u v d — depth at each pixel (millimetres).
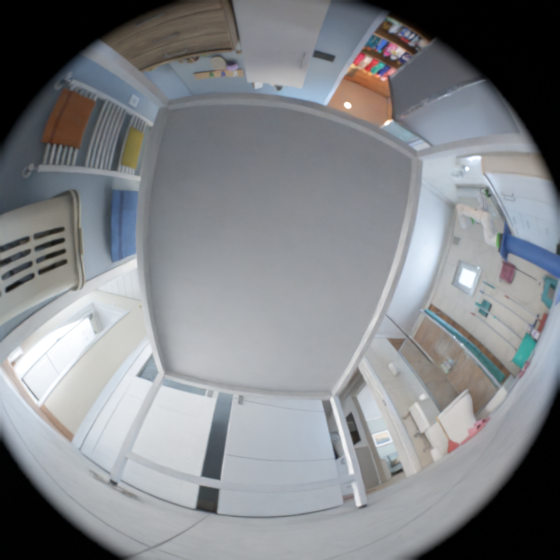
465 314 1683
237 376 931
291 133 472
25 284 157
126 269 1091
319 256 664
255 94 365
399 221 593
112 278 947
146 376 1390
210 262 672
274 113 433
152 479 450
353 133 454
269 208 594
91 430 514
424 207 1963
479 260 1413
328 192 565
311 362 888
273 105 408
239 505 469
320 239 638
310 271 689
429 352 2368
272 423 1136
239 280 703
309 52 276
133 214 937
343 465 2173
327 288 718
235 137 477
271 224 617
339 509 394
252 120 447
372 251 652
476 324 1410
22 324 201
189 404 1071
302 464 843
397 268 637
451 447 458
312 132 467
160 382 840
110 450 479
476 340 1347
